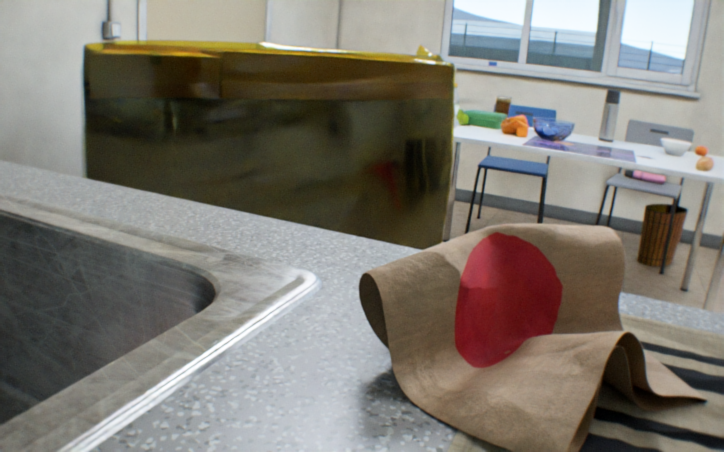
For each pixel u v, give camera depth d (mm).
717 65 3375
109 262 397
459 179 4307
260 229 455
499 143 2389
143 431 208
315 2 4006
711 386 263
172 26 2783
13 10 1981
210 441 207
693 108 3503
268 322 301
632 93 3643
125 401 219
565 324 302
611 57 3644
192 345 268
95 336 420
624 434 225
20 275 448
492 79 4015
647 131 3386
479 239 279
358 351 282
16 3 1985
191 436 209
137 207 488
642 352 234
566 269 290
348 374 261
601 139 2774
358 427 223
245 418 223
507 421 216
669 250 3209
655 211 3110
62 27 2198
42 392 466
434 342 258
